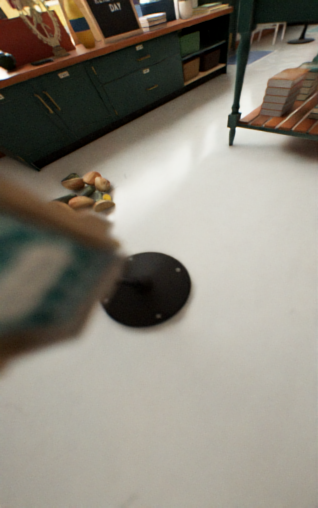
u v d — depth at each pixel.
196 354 0.558
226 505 0.392
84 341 0.616
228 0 2.169
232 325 0.592
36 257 0.160
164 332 0.604
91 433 0.483
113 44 1.148
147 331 0.611
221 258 0.737
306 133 0.900
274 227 0.795
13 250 0.143
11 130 1.059
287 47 2.466
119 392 0.526
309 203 0.850
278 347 0.544
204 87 1.932
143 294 0.650
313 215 0.808
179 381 0.524
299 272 0.667
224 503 0.394
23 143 1.137
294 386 0.490
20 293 0.154
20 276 0.151
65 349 0.609
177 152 1.244
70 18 1.017
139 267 0.723
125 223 0.913
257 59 2.289
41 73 0.992
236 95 0.902
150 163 1.204
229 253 0.746
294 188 0.917
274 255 0.718
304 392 0.481
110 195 1.057
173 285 0.666
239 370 0.523
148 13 1.363
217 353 0.553
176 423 0.475
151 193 1.025
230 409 0.478
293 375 0.503
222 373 0.524
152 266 0.719
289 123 0.943
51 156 1.335
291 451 0.425
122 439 0.469
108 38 1.174
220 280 0.685
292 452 0.424
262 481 0.405
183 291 0.654
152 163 1.201
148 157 1.250
